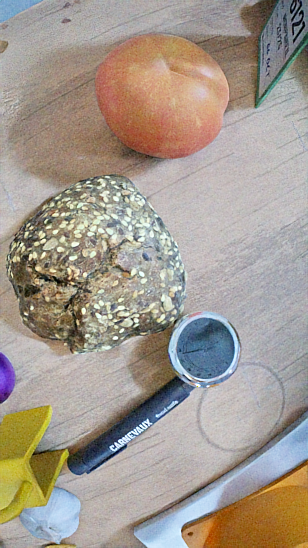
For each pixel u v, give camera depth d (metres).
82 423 0.254
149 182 0.223
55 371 0.252
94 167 0.228
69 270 0.195
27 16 0.216
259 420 0.230
